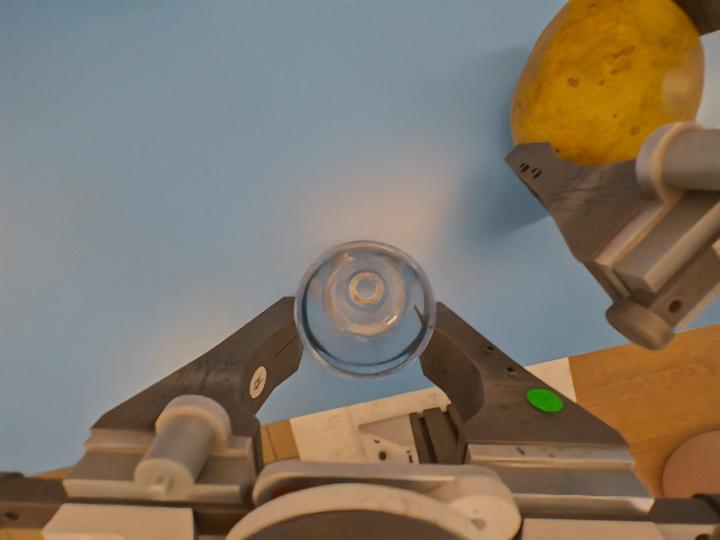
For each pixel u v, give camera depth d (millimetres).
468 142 201
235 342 128
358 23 195
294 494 64
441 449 369
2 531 1026
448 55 196
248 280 212
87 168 206
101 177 207
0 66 201
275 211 207
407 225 207
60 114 203
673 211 82
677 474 925
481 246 207
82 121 203
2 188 209
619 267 84
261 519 63
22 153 206
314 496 62
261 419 222
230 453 88
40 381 222
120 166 206
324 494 62
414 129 201
